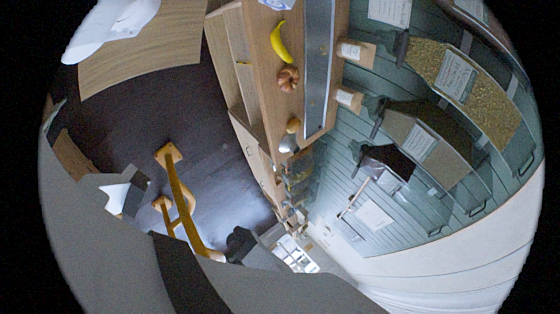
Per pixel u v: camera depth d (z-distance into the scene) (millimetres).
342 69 742
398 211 992
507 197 187
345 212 1724
